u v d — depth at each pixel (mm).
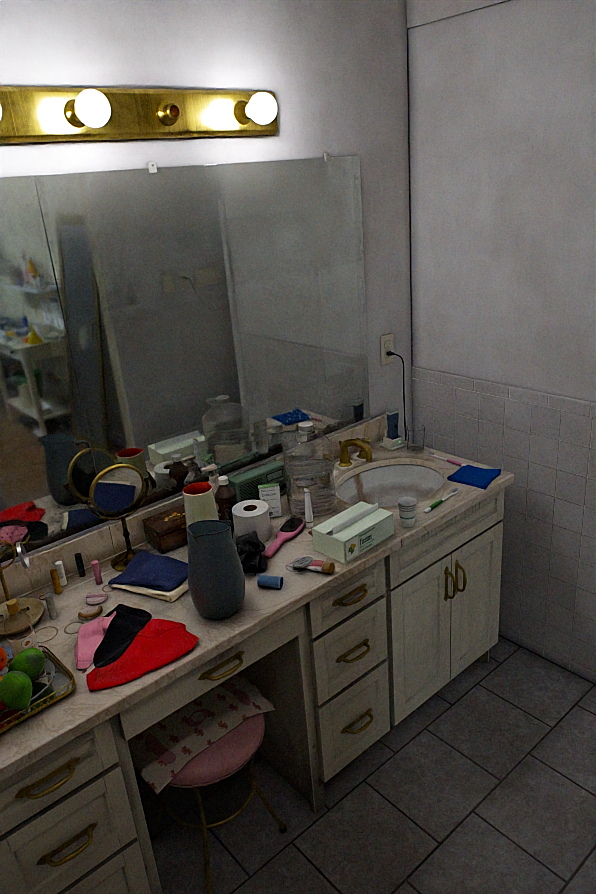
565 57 1917
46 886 1440
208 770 1716
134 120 1700
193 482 2124
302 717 1943
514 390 2374
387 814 2054
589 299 2078
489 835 1965
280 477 2243
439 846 1947
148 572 1850
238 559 1639
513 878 1842
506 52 2042
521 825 1987
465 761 2215
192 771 1714
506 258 2252
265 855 1960
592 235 2011
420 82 2300
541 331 2235
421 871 1880
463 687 2528
